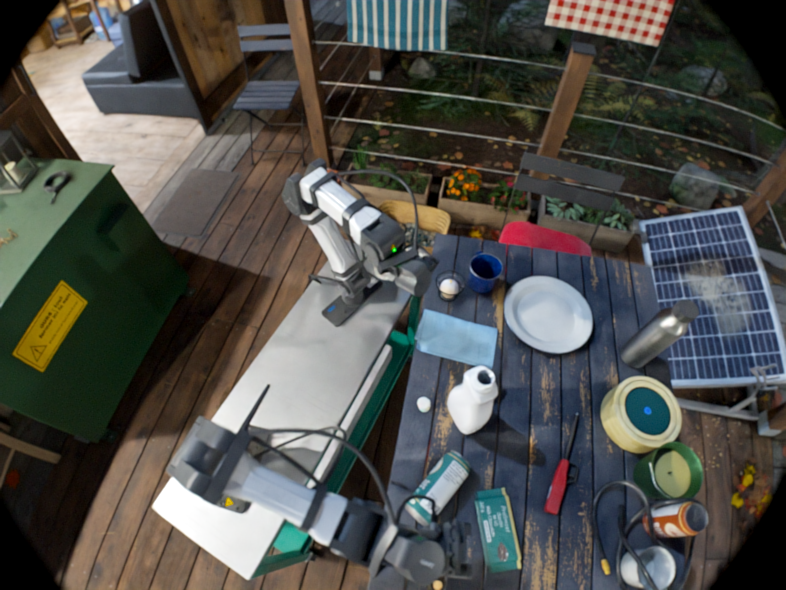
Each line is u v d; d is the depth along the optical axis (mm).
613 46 3536
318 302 1117
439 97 2623
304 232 2206
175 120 2916
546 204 2089
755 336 1433
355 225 734
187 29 2271
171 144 2734
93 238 1327
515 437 880
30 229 1168
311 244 2156
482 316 1059
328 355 1025
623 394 848
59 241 1187
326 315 1081
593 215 2019
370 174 2253
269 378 993
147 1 2355
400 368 1524
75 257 1264
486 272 1136
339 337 1053
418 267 730
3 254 1112
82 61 3806
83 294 1327
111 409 1554
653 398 843
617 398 844
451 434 890
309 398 962
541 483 823
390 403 1654
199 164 2586
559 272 1134
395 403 1654
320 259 2096
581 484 817
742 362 1414
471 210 2106
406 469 850
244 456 488
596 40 2570
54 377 1249
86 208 1270
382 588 722
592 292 1092
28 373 1139
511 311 1046
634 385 858
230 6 2608
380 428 1598
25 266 1078
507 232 1531
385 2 1426
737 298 1558
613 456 845
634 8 1201
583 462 843
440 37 1497
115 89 2781
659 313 830
